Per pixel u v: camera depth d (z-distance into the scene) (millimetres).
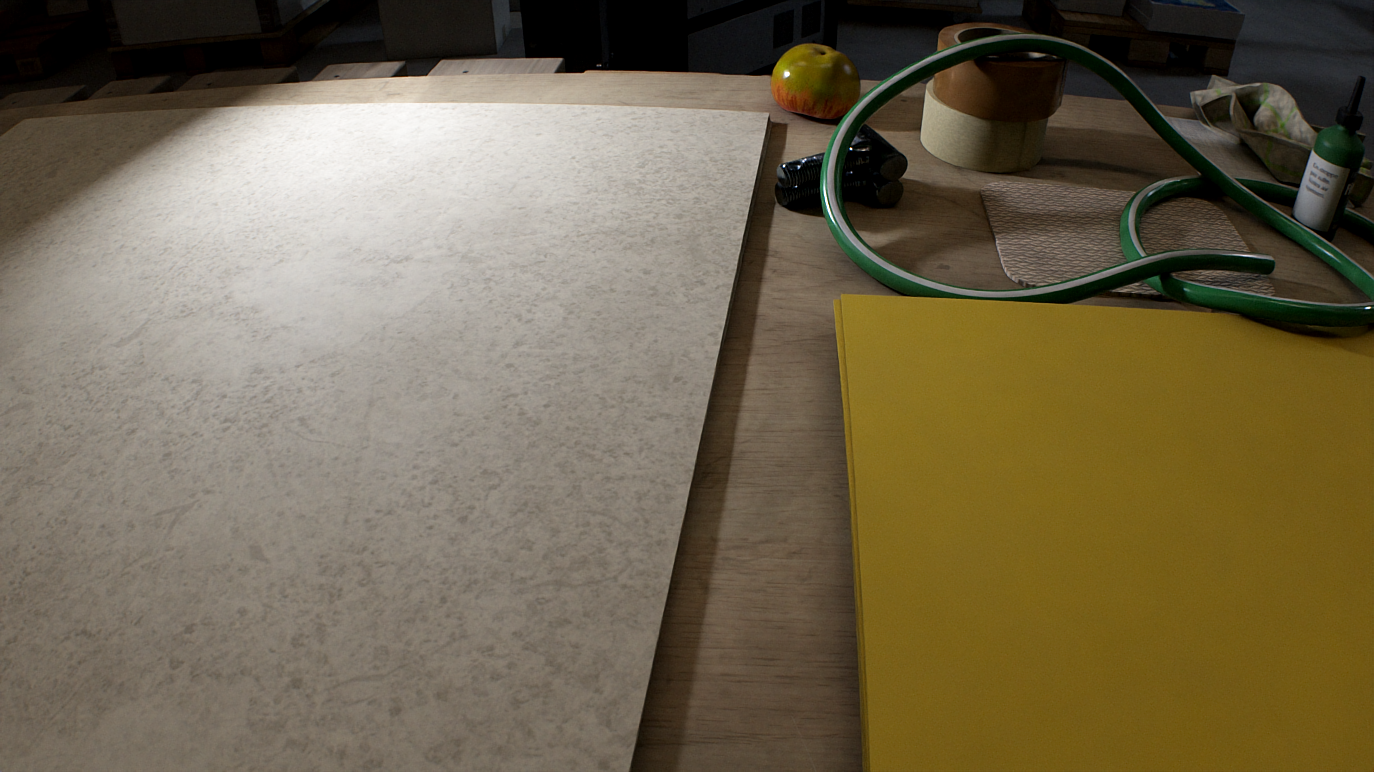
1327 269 669
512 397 542
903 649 389
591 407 535
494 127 825
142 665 396
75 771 350
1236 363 533
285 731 375
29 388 554
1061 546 429
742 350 590
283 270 652
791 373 572
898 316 569
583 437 517
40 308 627
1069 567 419
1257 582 406
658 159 768
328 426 524
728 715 397
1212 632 387
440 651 410
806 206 727
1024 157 769
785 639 427
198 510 473
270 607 426
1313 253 683
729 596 446
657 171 752
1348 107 636
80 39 3358
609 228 684
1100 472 466
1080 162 794
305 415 532
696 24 2093
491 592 436
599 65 1986
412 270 647
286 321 604
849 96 829
